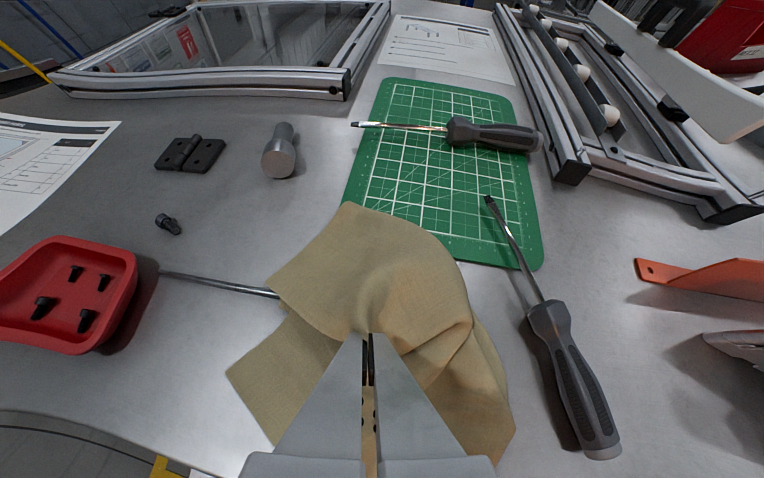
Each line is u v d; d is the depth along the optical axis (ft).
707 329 0.591
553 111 0.886
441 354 0.464
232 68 0.979
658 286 0.654
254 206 0.741
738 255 0.722
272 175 0.772
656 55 0.989
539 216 0.756
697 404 0.501
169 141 0.891
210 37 1.433
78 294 0.576
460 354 0.527
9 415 2.561
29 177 0.801
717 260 0.708
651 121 1.064
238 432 0.473
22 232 0.681
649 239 0.738
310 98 1.014
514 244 0.639
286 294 0.567
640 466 0.443
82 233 0.684
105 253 0.575
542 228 0.735
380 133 0.894
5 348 0.516
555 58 1.134
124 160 0.846
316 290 0.555
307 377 0.528
